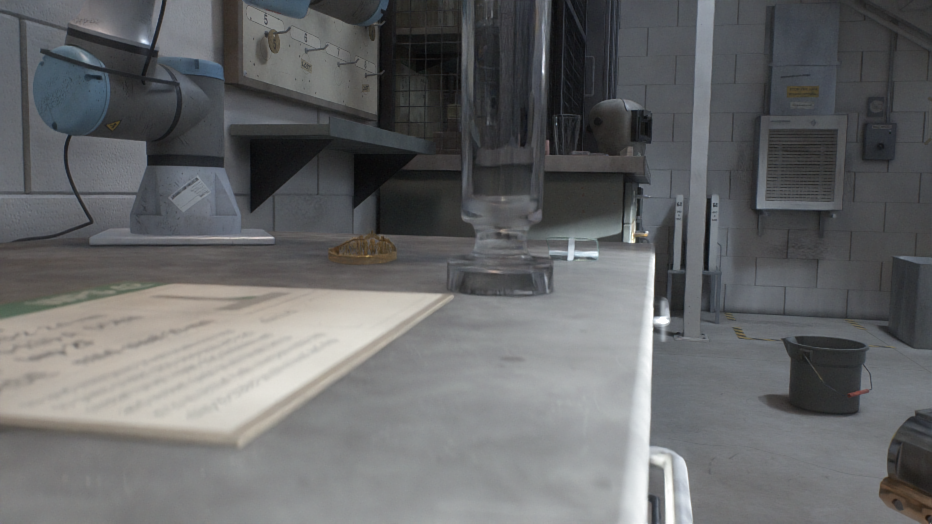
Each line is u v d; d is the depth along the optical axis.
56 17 0.950
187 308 0.401
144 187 0.913
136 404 0.223
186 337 0.323
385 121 2.023
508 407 0.236
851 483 2.273
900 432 1.488
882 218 5.322
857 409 3.028
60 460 0.183
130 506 0.158
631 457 0.195
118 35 0.785
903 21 5.162
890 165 5.284
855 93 5.301
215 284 0.524
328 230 1.767
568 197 1.925
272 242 0.896
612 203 1.901
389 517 0.155
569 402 0.243
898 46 5.216
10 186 0.893
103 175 1.042
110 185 1.056
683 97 5.570
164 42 1.159
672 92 5.586
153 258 0.705
